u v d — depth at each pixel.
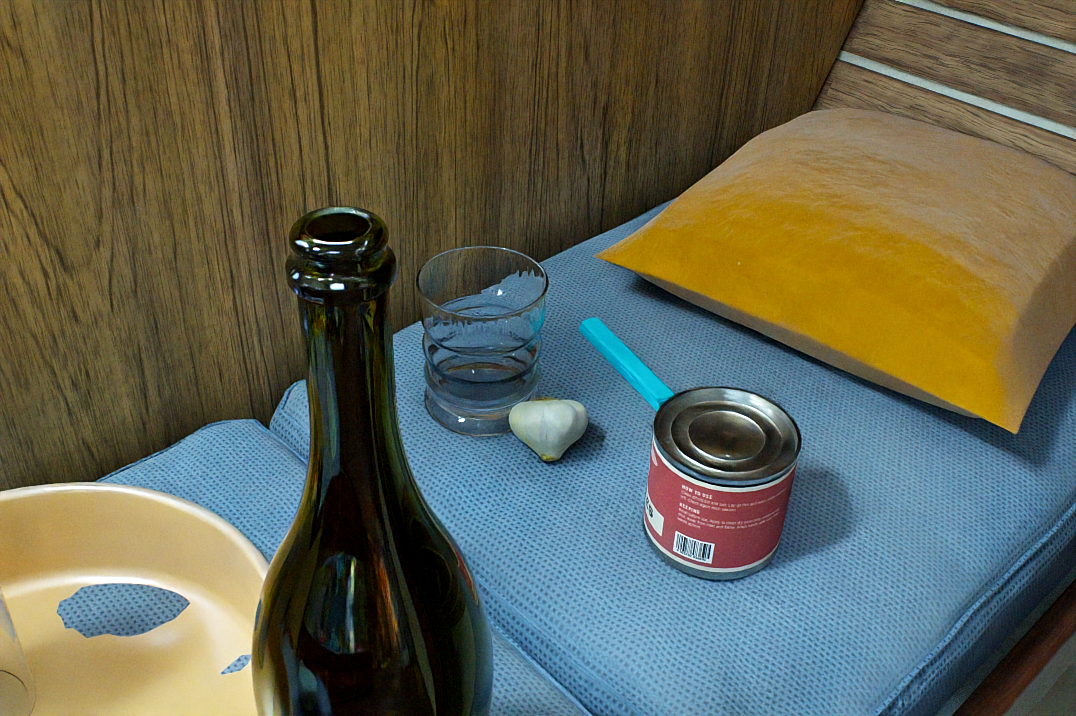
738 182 0.826
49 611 0.610
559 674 0.624
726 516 0.615
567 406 0.702
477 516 0.688
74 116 0.620
